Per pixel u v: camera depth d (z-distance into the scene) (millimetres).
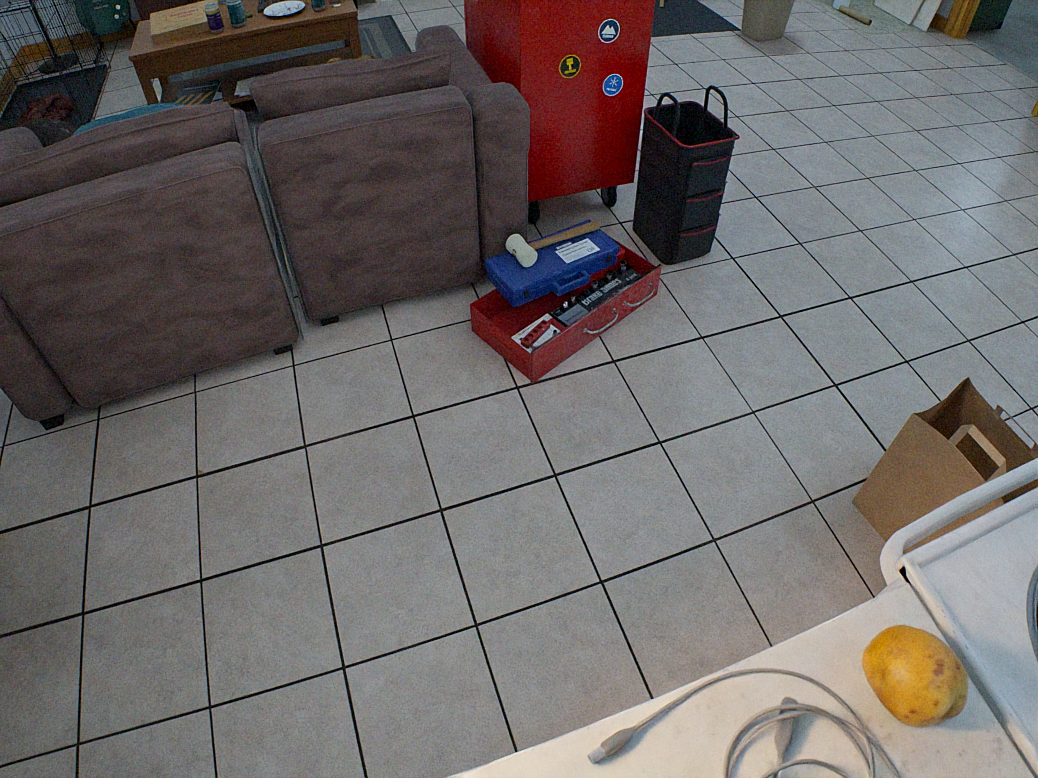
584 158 2266
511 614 1513
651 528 1657
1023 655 535
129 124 1536
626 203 2556
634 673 1425
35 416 1748
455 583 1559
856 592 1539
